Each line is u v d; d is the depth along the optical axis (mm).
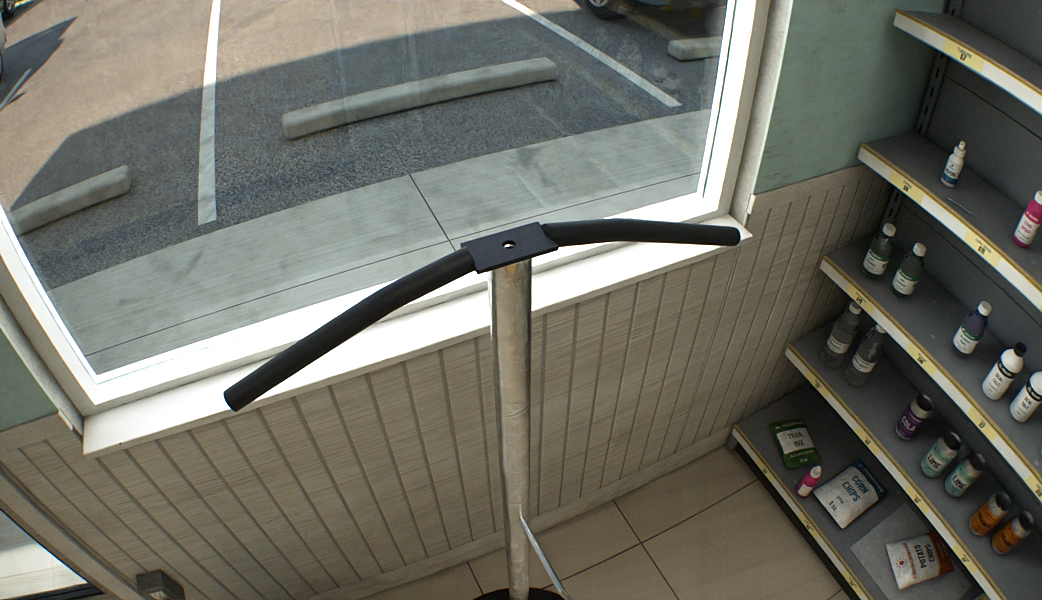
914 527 1412
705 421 1659
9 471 703
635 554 1570
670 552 1571
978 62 793
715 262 1185
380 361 900
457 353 1012
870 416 1359
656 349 1284
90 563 905
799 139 1063
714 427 1722
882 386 1429
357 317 395
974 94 1024
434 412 1084
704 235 503
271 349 891
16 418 660
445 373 1032
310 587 1324
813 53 935
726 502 1683
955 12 980
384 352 911
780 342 1571
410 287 399
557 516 1616
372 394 984
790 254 1307
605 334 1165
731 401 1659
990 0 889
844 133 1119
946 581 1265
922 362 1114
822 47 935
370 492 1161
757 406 1791
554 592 1479
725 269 1216
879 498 1472
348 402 968
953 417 1304
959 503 1142
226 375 866
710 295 1251
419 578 1510
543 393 1199
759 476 1713
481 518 1434
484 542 1528
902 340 1158
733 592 1465
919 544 1319
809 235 1294
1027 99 723
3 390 624
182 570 1063
